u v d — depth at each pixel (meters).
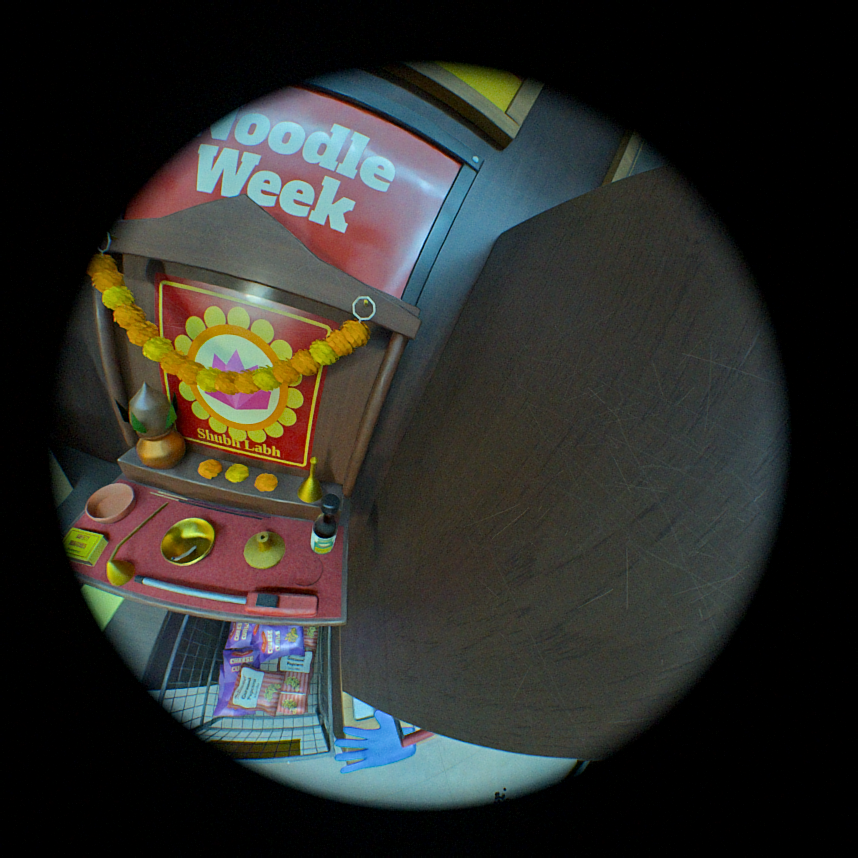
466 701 0.085
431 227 0.173
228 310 0.164
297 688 0.435
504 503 0.121
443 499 0.186
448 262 0.208
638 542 0.052
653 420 0.057
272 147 0.090
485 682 0.082
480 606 0.110
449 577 0.147
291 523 0.282
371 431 0.277
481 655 0.094
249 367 0.206
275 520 0.271
